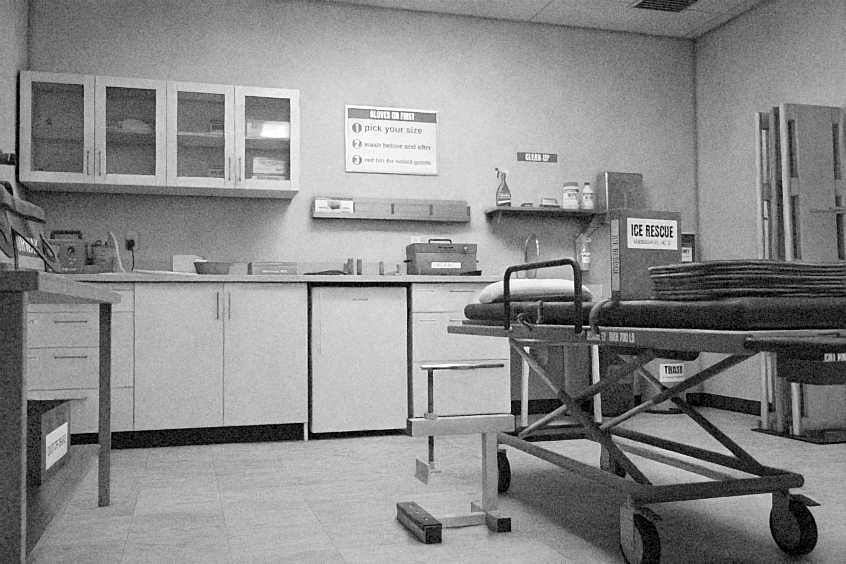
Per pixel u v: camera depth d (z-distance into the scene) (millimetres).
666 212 2552
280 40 5004
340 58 5109
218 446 4204
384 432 4642
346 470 3536
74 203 4629
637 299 2309
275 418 4300
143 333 4126
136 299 4122
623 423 4925
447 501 2943
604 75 5647
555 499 2960
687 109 5832
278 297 4329
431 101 5273
